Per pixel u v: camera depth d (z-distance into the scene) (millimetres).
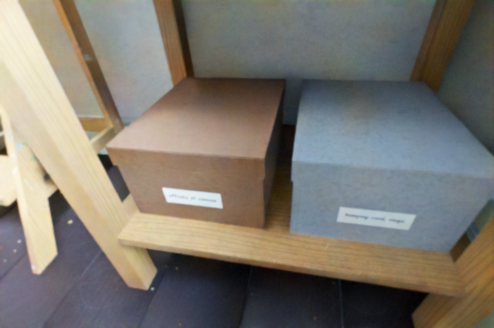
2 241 741
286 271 624
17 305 589
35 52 306
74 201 424
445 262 410
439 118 435
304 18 648
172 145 410
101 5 725
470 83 550
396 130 411
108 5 721
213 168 402
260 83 610
